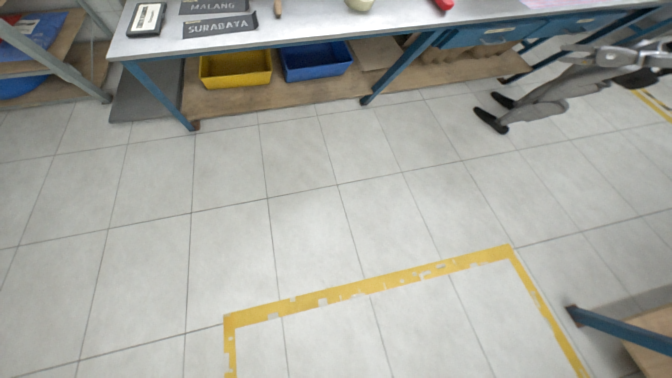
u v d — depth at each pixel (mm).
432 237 1070
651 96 1591
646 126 1451
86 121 1353
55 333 857
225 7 786
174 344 850
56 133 1305
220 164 1233
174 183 1171
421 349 862
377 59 1449
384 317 910
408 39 1470
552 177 1248
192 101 1246
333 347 858
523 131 1404
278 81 1342
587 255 1049
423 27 777
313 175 1215
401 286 966
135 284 943
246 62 1413
